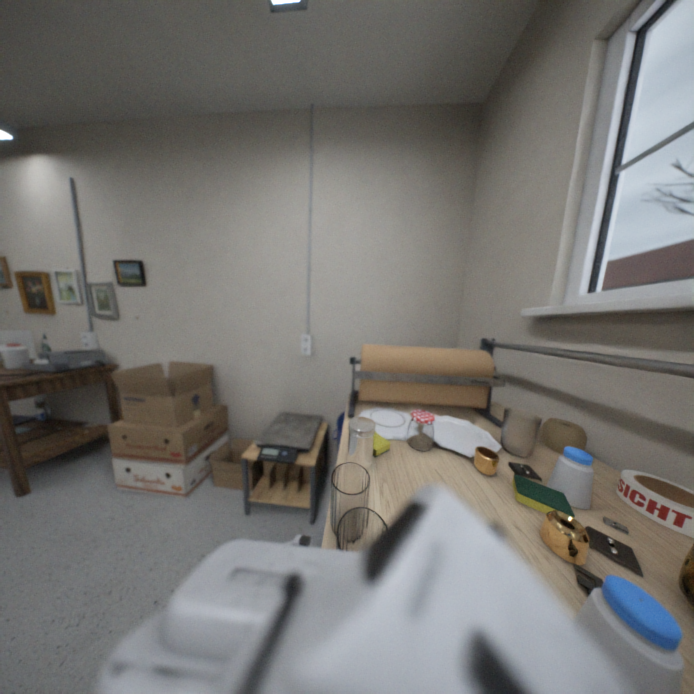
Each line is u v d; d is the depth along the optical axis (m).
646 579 0.242
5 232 1.455
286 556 0.126
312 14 0.800
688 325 0.366
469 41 0.856
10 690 0.514
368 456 0.429
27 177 1.378
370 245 1.258
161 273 1.398
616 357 0.390
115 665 0.070
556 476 0.372
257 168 1.245
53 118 1.264
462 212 1.187
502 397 0.859
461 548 0.056
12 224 1.441
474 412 0.751
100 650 0.592
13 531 0.904
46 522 0.956
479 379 0.641
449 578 0.051
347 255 1.279
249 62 0.963
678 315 0.379
